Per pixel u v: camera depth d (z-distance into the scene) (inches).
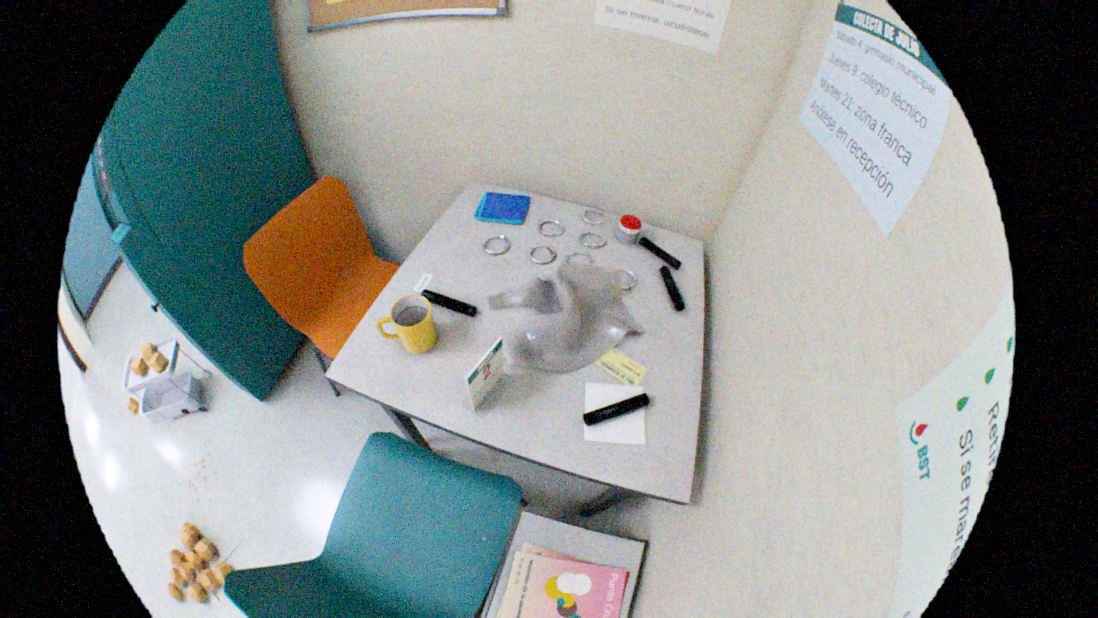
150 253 23.88
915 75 6.09
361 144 43.41
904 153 9.05
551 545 29.30
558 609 25.56
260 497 42.18
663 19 22.98
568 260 33.98
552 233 36.18
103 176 13.58
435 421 24.09
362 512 29.28
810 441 14.10
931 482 5.77
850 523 9.26
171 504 36.36
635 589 28.51
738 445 21.44
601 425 24.79
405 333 24.54
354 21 27.70
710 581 17.63
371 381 25.40
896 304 10.03
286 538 39.48
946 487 4.87
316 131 42.84
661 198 38.37
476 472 33.26
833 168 15.83
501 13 25.65
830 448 12.40
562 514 46.67
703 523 22.03
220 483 41.71
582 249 35.53
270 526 39.94
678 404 26.15
